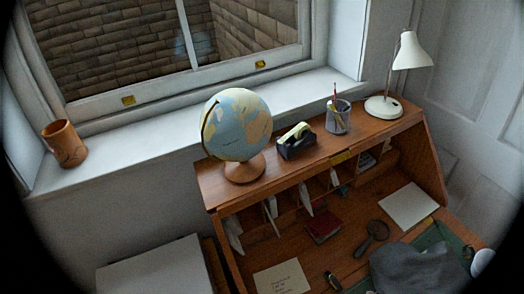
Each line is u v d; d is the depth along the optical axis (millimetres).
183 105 906
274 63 1029
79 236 724
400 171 1061
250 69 990
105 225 753
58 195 629
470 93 875
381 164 1010
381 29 910
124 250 844
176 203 850
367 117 894
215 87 932
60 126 674
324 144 791
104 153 712
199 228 971
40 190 583
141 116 851
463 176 984
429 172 922
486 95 825
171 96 893
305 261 776
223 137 553
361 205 939
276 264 775
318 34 1036
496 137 814
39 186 596
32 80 633
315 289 698
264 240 851
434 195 922
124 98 813
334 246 811
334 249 802
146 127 815
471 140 914
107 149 728
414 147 966
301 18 999
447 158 1047
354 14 886
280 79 1042
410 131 965
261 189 665
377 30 880
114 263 758
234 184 680
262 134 585
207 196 651
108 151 719
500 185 827
